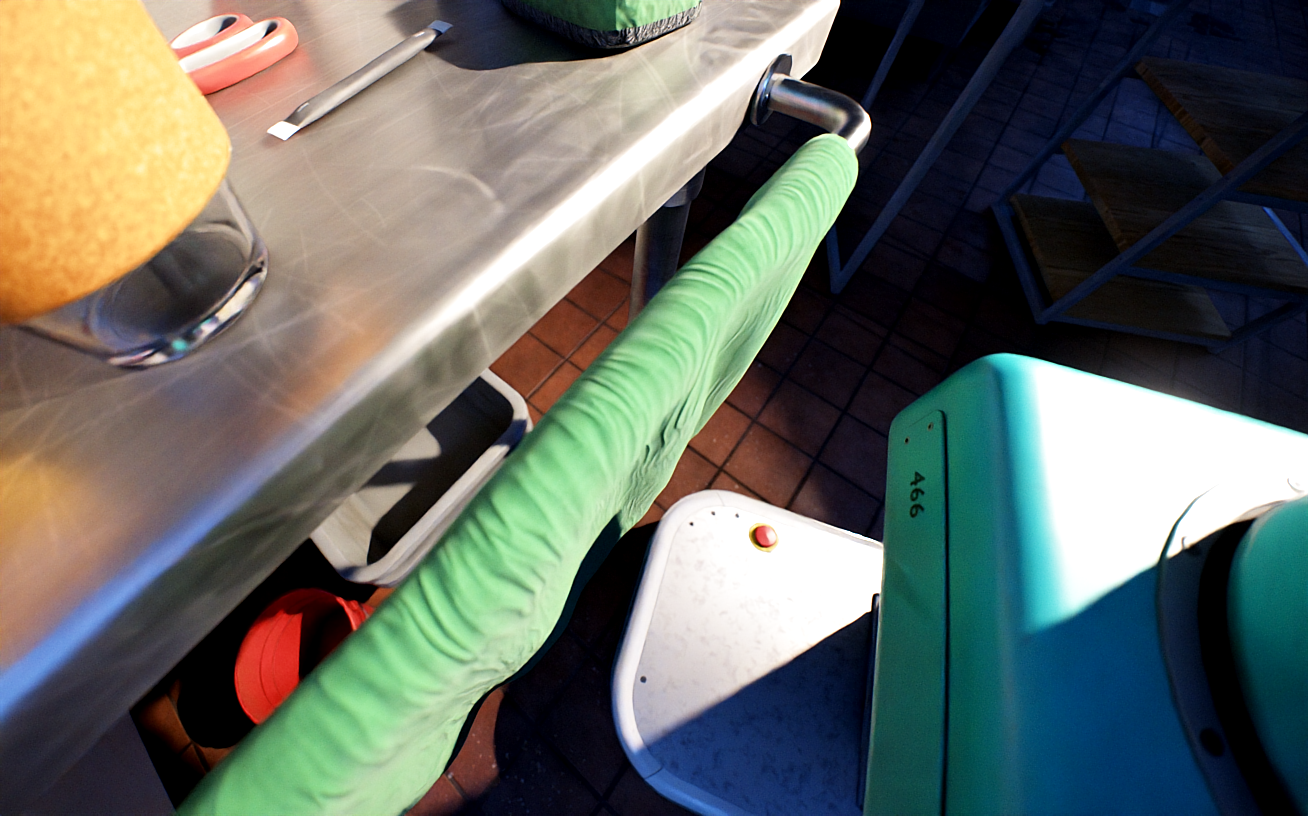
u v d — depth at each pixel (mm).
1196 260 918
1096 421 142
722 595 653
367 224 149
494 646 118
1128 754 98
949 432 166
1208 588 114
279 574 930
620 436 121
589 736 763
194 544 101
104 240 85
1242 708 97
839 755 548
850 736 557
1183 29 1986
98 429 113
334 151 174
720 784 541
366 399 120
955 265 1268
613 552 920
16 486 106
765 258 151
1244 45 1900
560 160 161
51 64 69
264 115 193
